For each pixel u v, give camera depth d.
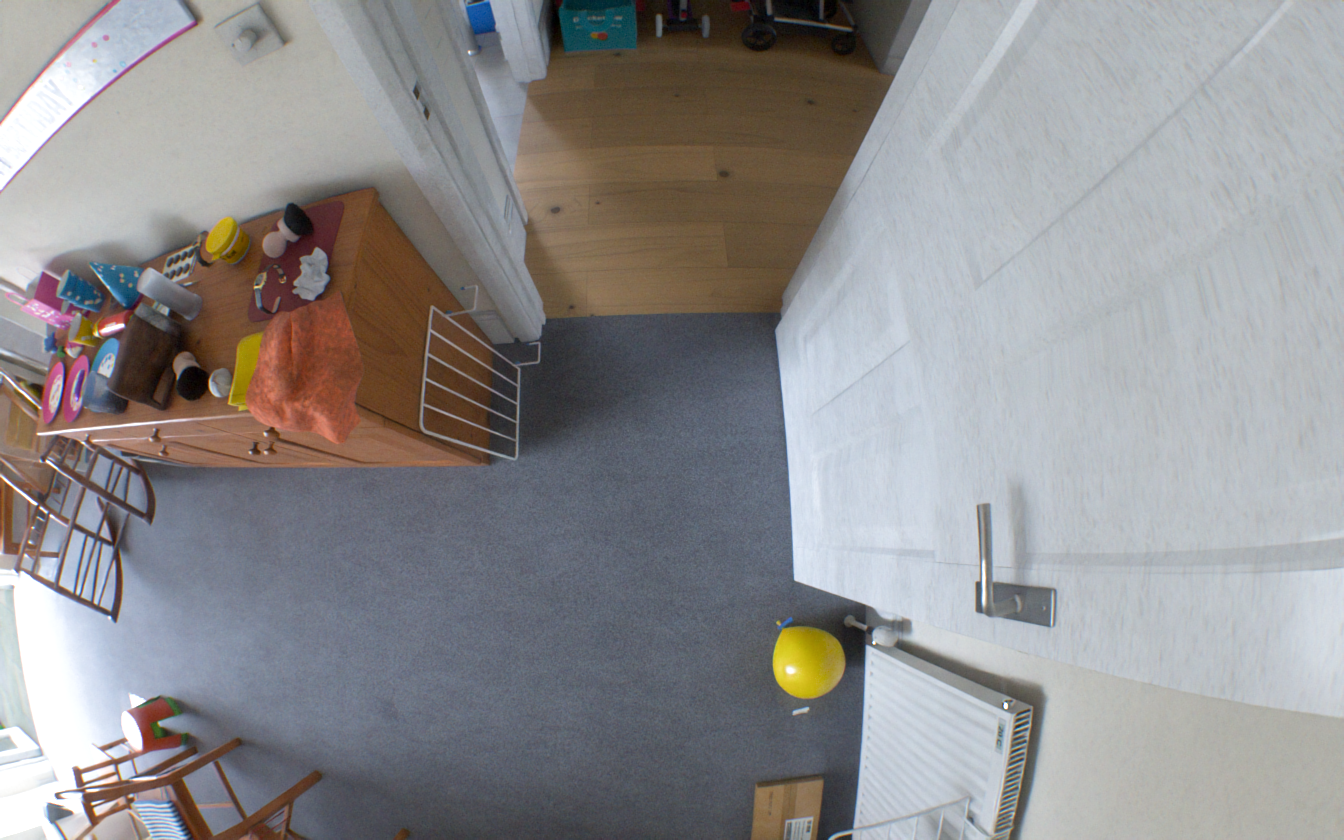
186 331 0.673
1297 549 0.109
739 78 1.801
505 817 1.234
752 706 1.321
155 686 1.251
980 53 0.382
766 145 1.714
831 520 1.097
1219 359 0.186
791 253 1.611
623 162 1.691
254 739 1.244
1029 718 0.565
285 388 0.616
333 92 0.510
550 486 1.455
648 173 1.679
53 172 0.343
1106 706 0.433
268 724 1.264
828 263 1.026
